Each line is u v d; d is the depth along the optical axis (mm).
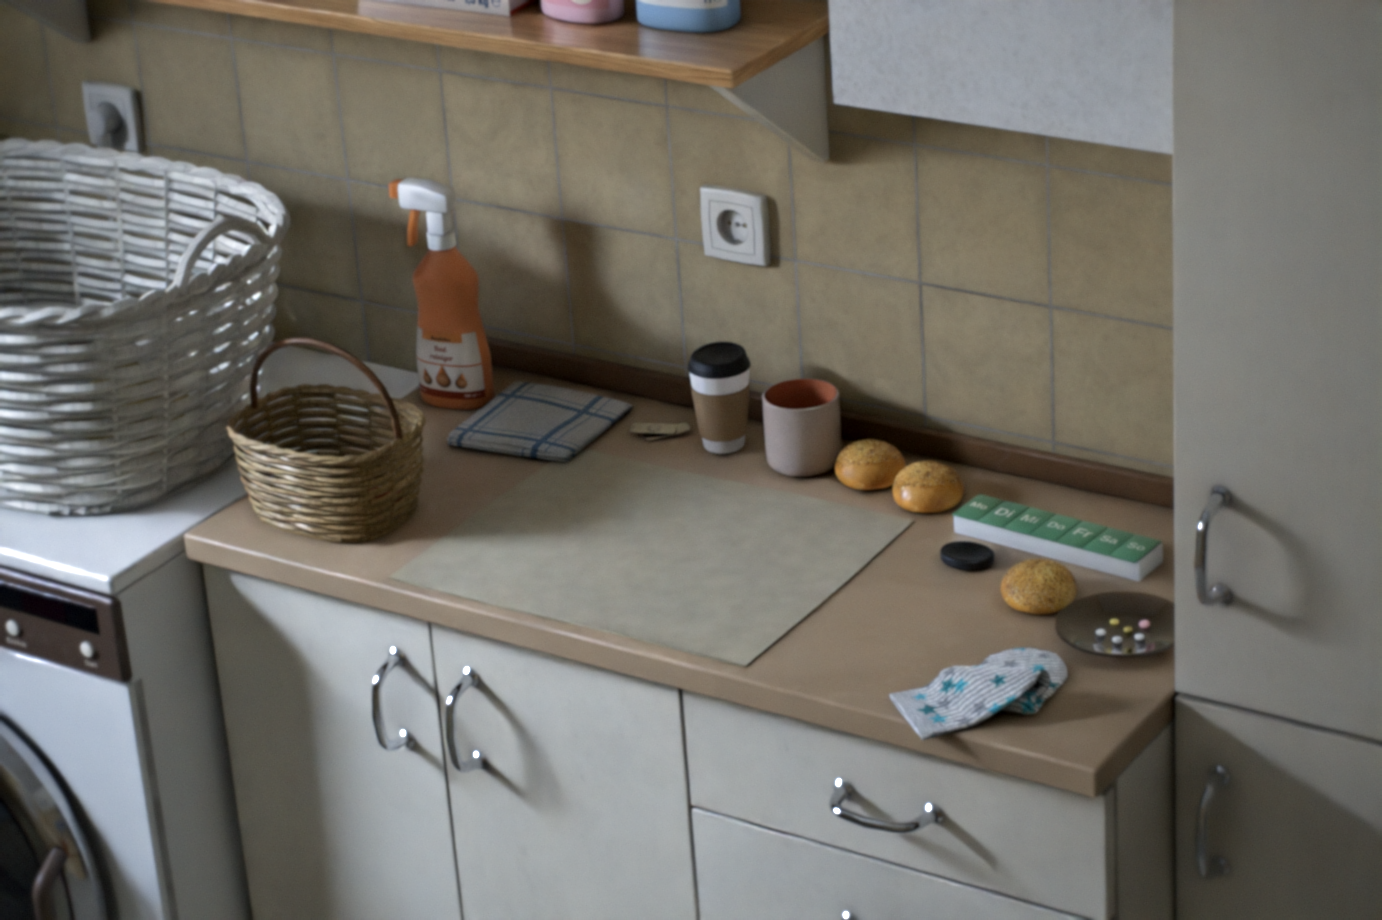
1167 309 3268
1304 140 2715
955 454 3464
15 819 3563
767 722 3120
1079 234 3290
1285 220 2754
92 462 3471
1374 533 2826
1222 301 2819
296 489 3381
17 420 3450
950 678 3024
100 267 3821
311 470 3362
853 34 3137
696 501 3427
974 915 3072
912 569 3262
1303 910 3025
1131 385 3327
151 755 3489
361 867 3526
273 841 3590
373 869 3516
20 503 3530
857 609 3195
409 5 3426
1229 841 3040
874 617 3179
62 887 3560
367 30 3407
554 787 3314
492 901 3432
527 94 3611
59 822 3546
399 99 3717
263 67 3813
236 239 3947
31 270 3864
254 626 3469
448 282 3611
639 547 3341
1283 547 2882
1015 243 3336
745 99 3261
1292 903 3028
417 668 3356
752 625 3177
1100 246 3282
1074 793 2949
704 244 3544
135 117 3949
